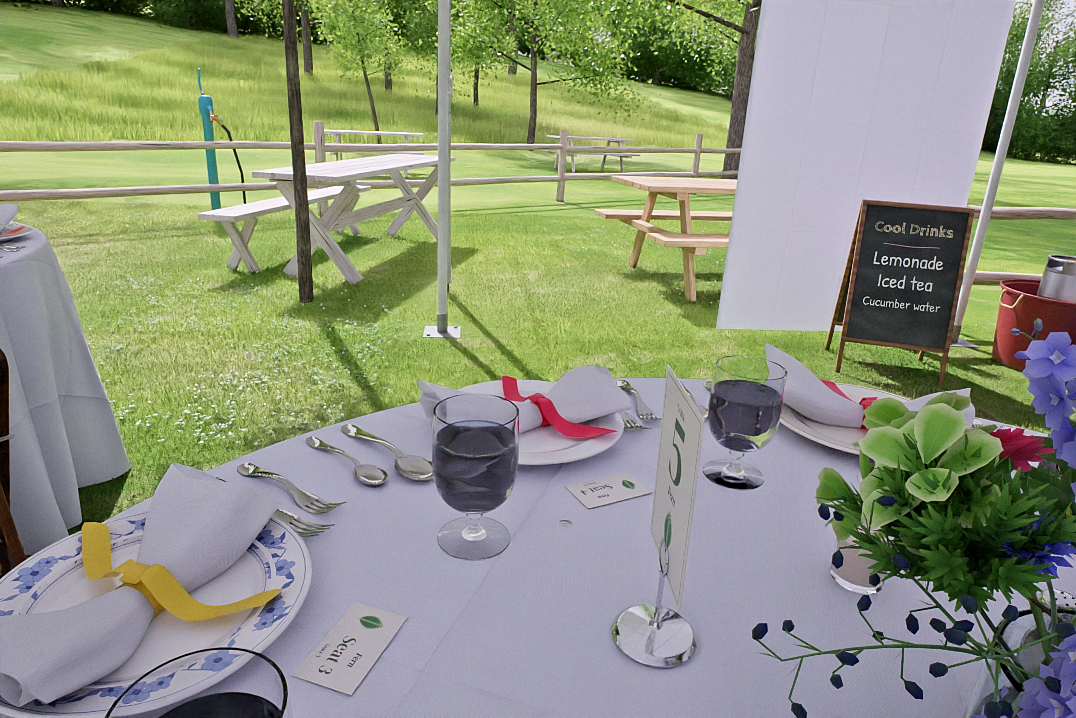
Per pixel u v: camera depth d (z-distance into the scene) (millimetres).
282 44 39028
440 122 3303
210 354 3195
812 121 3516
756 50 3371
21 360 1678
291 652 504
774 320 3890
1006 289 3518
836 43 3391
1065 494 415
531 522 683
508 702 471
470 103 25298
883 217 3242
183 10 43736
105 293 4084
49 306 1838
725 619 560
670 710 470
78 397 1988
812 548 661
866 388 1021
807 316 3899
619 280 5086
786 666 513
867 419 472
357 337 3481
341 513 682
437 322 3665
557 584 594
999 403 3065
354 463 757
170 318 3683
